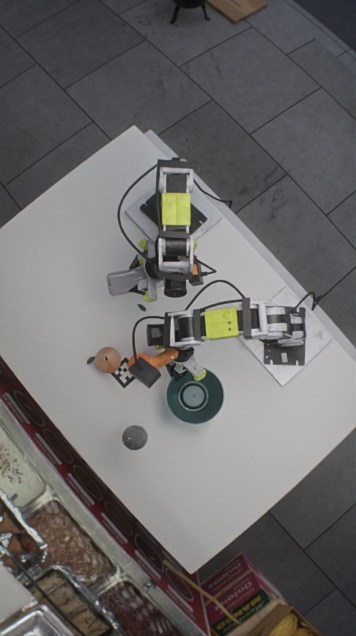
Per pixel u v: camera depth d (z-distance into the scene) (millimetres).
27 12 2725
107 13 2726
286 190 2526
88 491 1578
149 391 1485
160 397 1482
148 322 1521
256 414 1480
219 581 2023
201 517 1420
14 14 2722
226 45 2695
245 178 2531
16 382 1812
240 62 2673
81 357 1497
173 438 1462
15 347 1496
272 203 2510
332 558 2196
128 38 2687
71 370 1489
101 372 1490
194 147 2556
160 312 1528
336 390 1499
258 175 2537
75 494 1420
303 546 2207
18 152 2529
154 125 2574
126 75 2633
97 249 1558
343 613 2139
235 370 1502
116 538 1425
